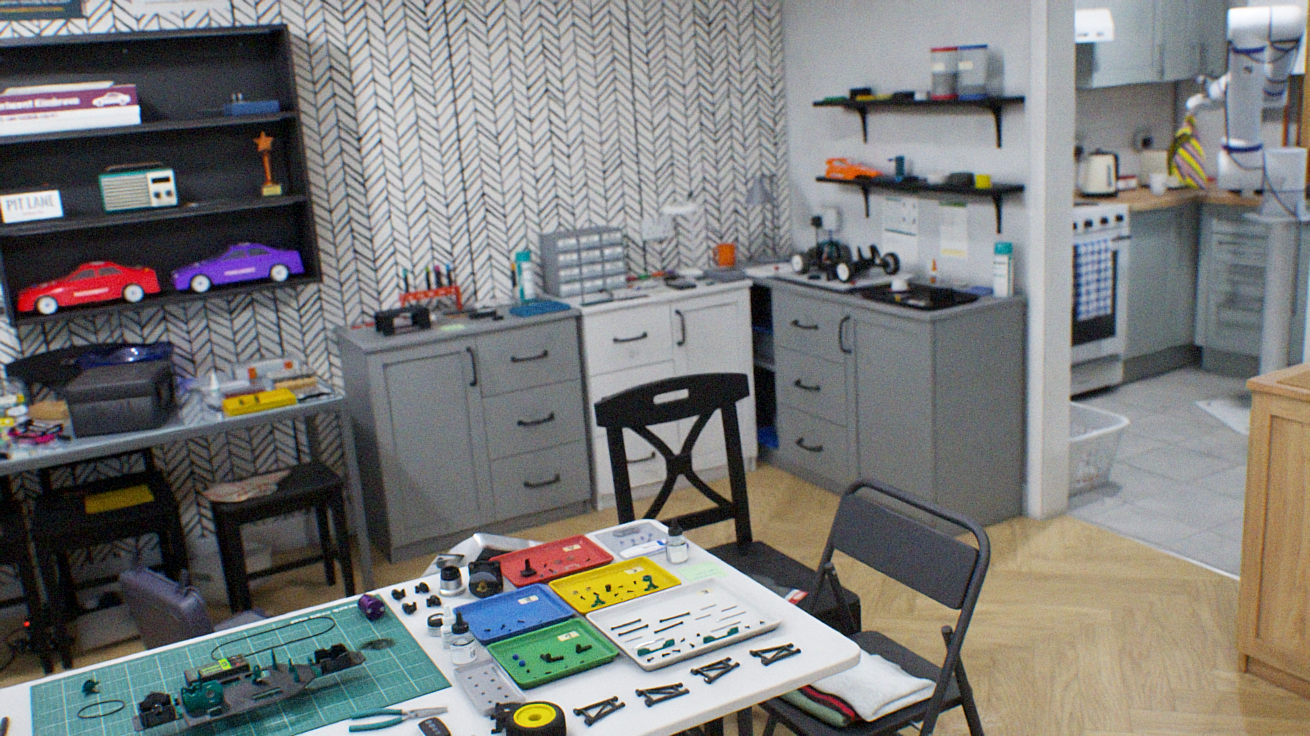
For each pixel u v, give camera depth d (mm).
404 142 4364
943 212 4380
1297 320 5359
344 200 4296
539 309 4379
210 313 4140
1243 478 4473
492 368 4248
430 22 4328
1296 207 4848
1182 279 5794
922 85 4355
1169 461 4709
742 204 5139
